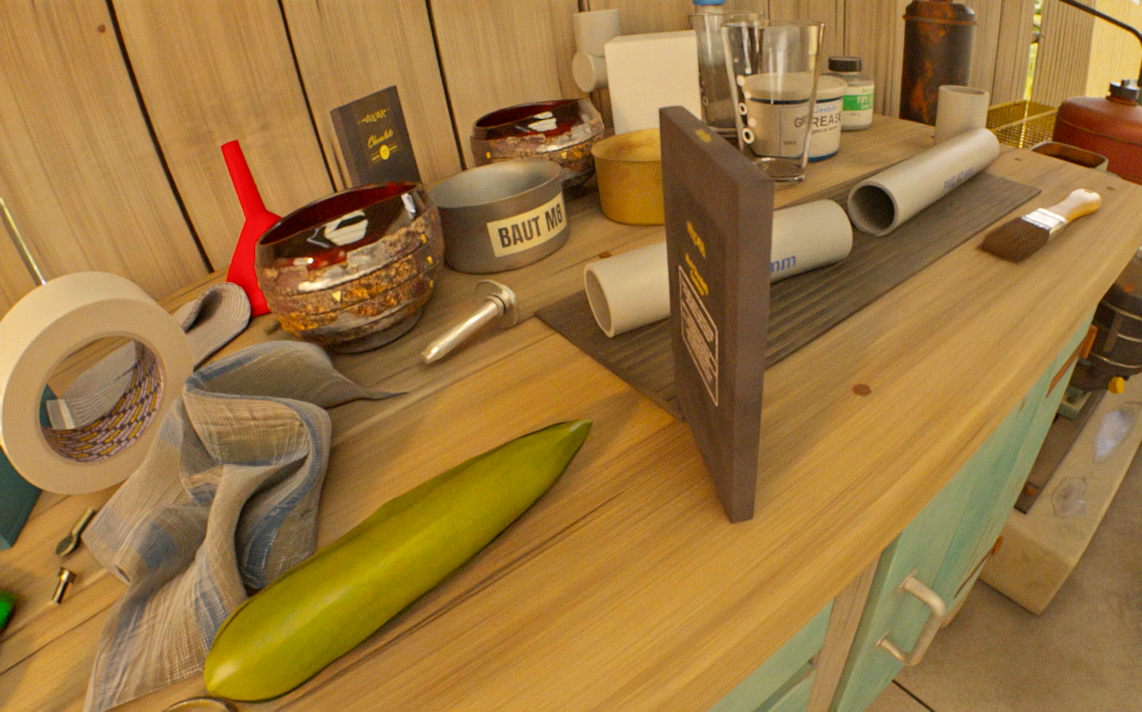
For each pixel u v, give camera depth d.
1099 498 0.980
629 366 0.293
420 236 0.305
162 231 0.435
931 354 0.291
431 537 0.178
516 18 0.588
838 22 0.926
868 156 0.571
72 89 0.314
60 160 0.333
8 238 0.319
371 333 0.322
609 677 0.169
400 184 0.344
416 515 0.180
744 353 0.161
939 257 0.374
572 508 0.226
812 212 0.339
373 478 0.243
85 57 0.310
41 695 0.139
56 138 0.322
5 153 0.289
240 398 0.210
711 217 0.154
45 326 0.168
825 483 0.228
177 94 0.390
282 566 0.196
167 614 0.171
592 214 0.475
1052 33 1.612
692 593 0.193
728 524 0.216
